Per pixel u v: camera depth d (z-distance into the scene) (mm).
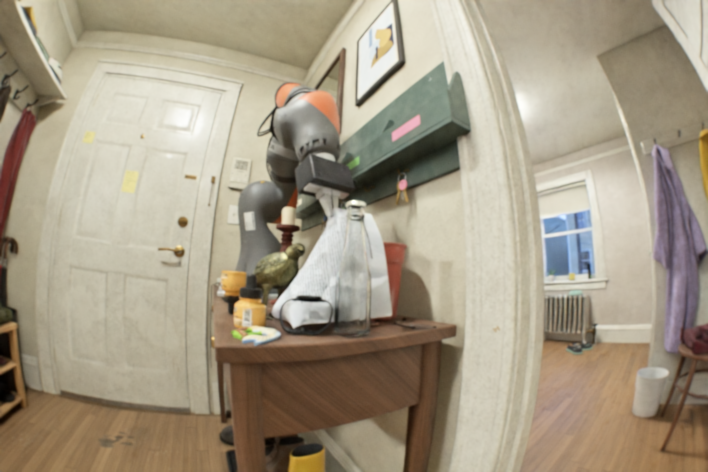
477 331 427
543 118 2218
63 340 834
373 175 763
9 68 466
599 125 2080
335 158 591
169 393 1099
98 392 874
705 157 610
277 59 1765
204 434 954
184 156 1393
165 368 1134
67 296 906
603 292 2240
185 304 1263
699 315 606
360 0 1132
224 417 1119
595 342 2155
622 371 1258
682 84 703
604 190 2370
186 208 1353
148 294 1170
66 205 971
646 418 612
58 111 950
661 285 881
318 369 348
